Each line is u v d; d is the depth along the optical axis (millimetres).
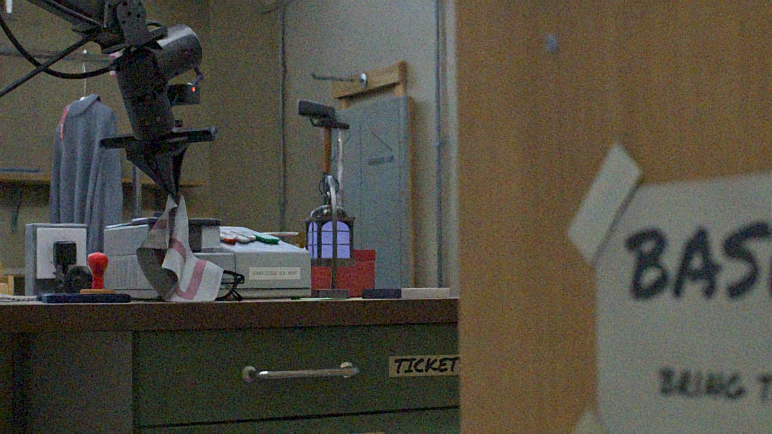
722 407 440
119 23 1630
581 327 507
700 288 451
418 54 4589
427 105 4534
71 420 1915
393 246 4596
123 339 1728
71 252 2128
